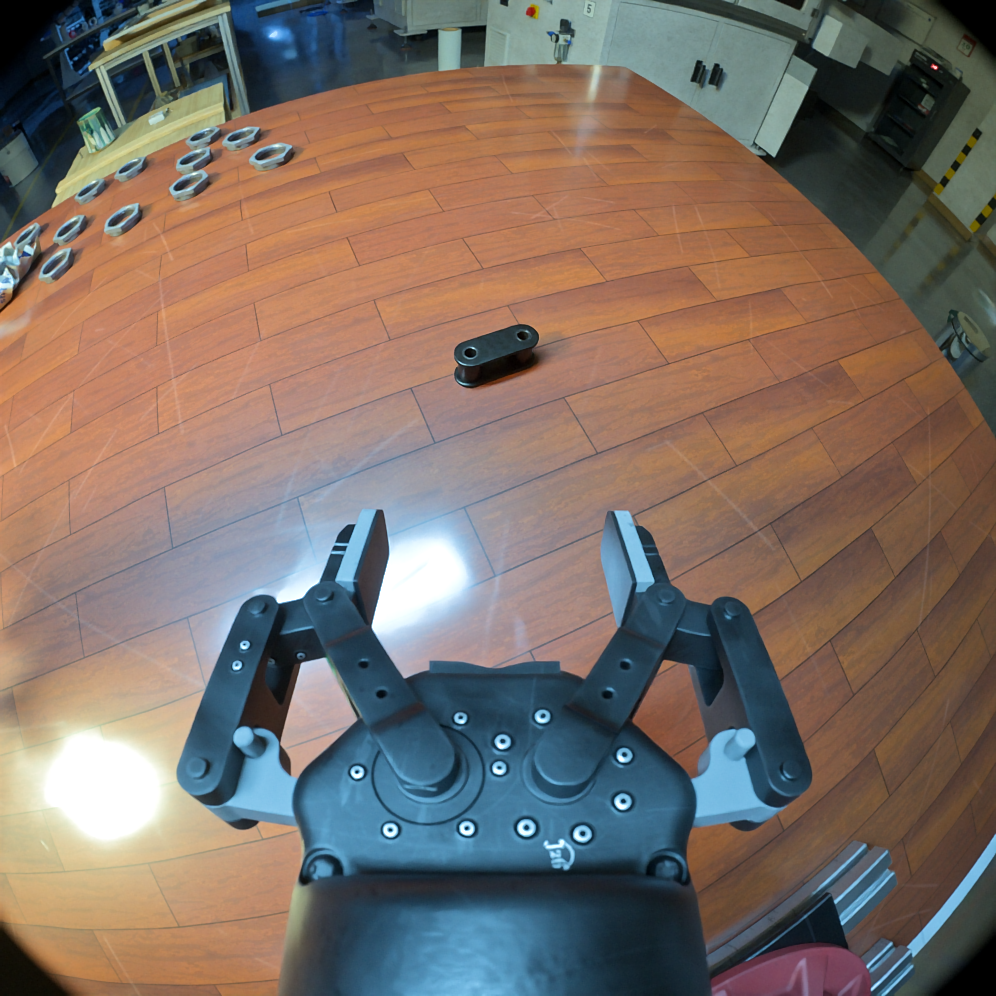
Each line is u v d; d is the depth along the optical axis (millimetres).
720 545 306
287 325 352
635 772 82
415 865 67
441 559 289
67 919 151
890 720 260
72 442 298
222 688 93
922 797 234
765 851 225
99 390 319
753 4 990
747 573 299
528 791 80
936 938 617
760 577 299
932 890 196
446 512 301
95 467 292
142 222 412
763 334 389
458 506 303
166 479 294
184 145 491
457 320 362
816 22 1125
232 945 178
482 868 67
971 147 1762
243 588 271
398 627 271
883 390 384
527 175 458
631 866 66
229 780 78
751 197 496
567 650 273
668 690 267
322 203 420
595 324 372
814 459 341
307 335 349
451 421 326
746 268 427
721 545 306
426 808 76
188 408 317
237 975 167
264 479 300
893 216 2078
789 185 535
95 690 231
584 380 348
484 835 72
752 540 309
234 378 329
